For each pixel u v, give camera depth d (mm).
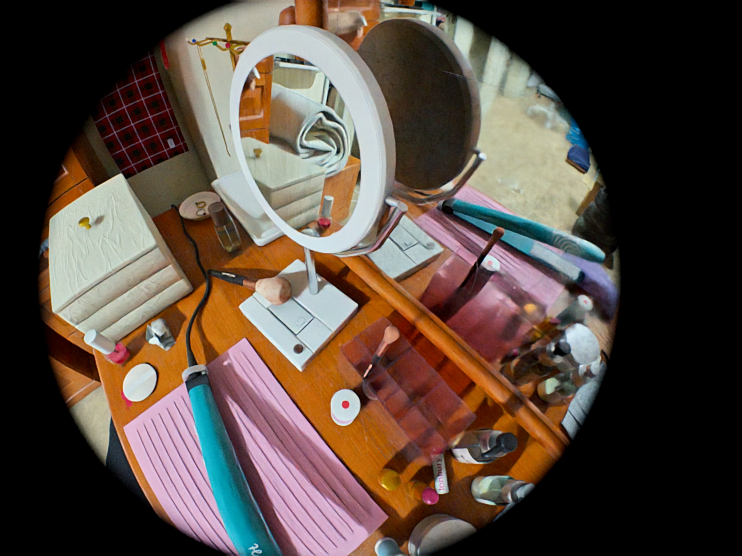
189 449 276
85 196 379
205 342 357
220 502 200
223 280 401
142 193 1105
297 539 225
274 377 329
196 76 652
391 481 236
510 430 283
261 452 276
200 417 262
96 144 844
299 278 390
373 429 293
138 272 315
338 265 434
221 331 367
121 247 305
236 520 188
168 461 265
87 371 964
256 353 346
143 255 308
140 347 351
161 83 829
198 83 669
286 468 266
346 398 254
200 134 948
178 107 978
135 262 304
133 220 334
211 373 329
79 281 275
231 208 500
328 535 228
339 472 265
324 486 257
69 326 793
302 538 226
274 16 302
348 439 287
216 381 322
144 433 283
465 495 246
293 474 264
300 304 369
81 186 589
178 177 1177
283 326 345
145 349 350
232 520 188
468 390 314
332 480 260
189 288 395
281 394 314
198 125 903
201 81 643
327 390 320
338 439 287
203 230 488
